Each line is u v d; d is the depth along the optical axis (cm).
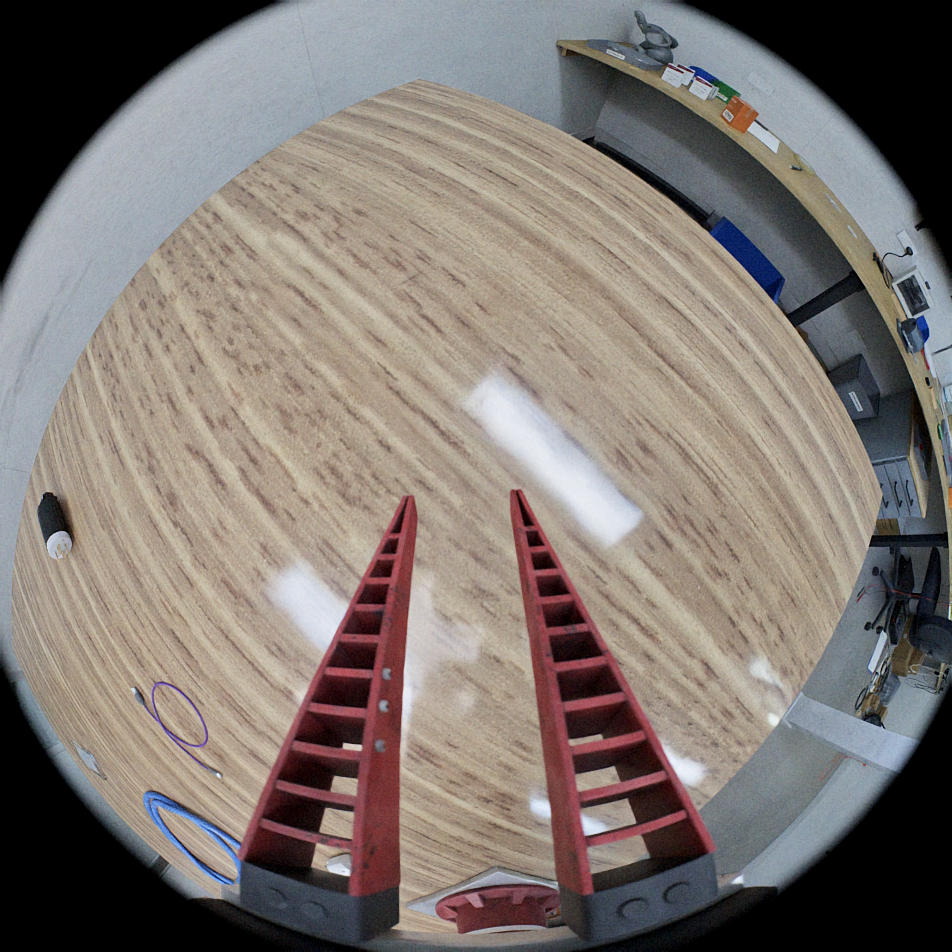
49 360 34.2
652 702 34.8
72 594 29.6
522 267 38.7
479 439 36.4
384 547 10.6
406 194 39.0
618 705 6.1
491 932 19.0
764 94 43.8
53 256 19.9
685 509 37.2
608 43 55.3
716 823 103.3
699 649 35.8
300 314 36.5
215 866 24.3
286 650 32.9
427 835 31.0
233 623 32.6
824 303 79.5
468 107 42.4
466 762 32.8
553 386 37.4
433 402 36.4
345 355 36.3
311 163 39.1
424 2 26.0
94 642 29.3
